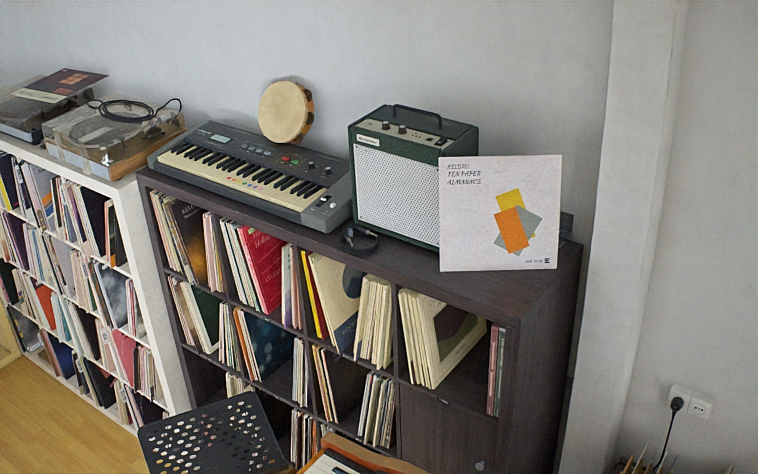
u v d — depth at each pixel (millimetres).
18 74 3833
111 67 3260
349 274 2427
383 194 2181
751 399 2053
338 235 2274
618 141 1859
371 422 2520
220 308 2787
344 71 2458
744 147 1764
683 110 1824
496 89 2141
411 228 2175
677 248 2005
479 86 2172
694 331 2082
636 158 1848
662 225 2004
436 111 2307
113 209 2771
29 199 3176
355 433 2616
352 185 2231
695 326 2073
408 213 2155
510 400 2055
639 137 1818
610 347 2158
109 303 3131
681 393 2162
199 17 2764
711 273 1971
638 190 1884
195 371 3198
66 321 3618
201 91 2949
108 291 3113
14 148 3080
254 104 2794
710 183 1863
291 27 2510
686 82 1787
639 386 2291
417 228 2160
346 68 2447
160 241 2841
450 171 1984
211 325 2996
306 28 2472
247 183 2468
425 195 2086
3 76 3954
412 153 2037
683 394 2159
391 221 2210
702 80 1758
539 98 2069
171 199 2692
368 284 2208
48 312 3745
